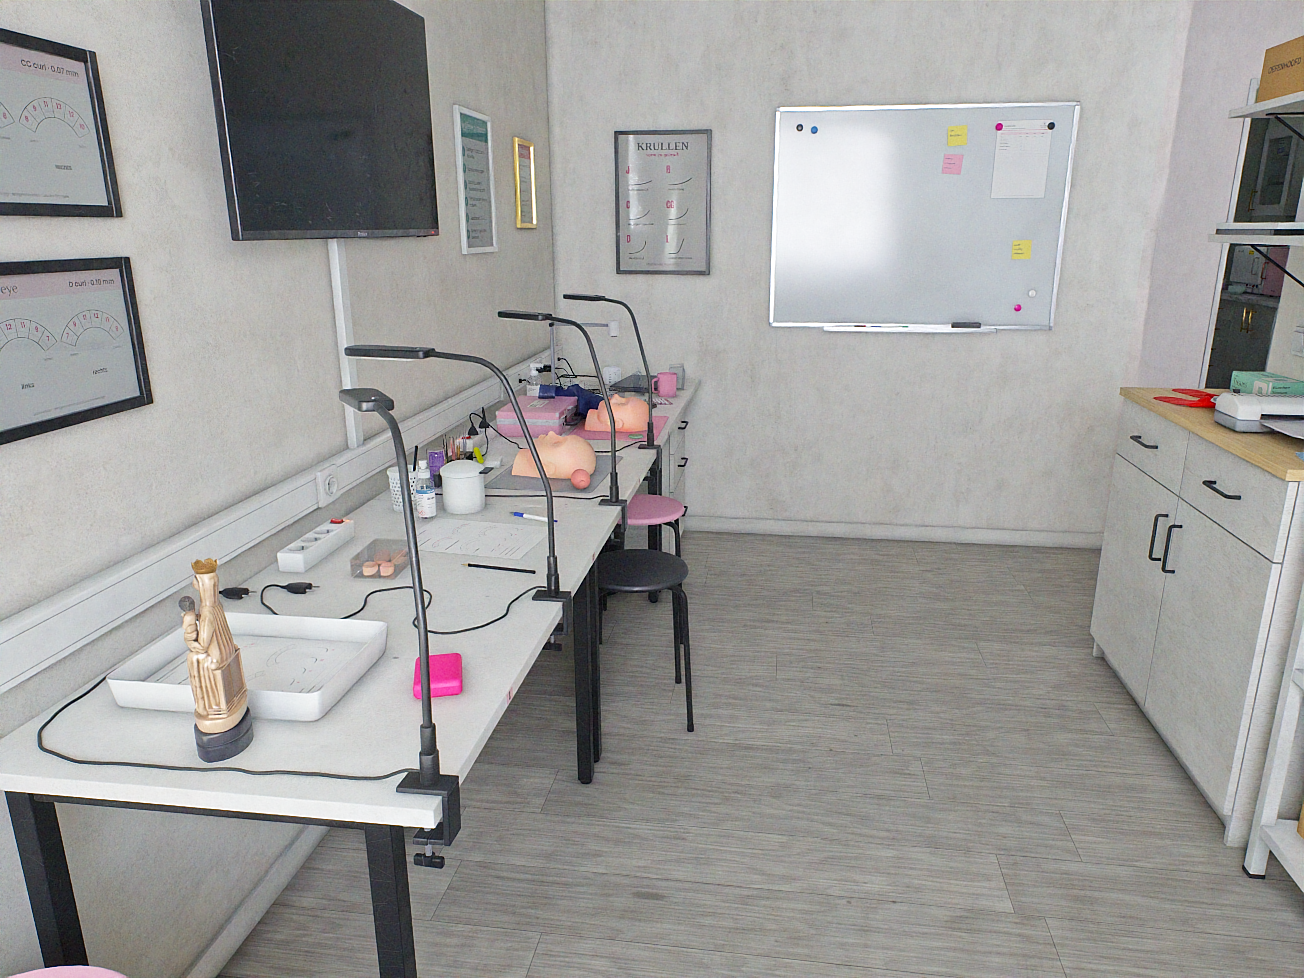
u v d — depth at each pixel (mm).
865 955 1819
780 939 1859
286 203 1785
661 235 3988
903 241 3846
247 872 1881
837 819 2233
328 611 1632
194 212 1635
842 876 2038
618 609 3453
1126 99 3600
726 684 2888
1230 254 7579
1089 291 3815
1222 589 2164
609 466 2602
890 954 1821
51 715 1288
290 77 1783
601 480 2459
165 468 1584
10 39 1227
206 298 1677
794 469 4204
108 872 1488
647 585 2481
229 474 1766
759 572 3821
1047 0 3544
